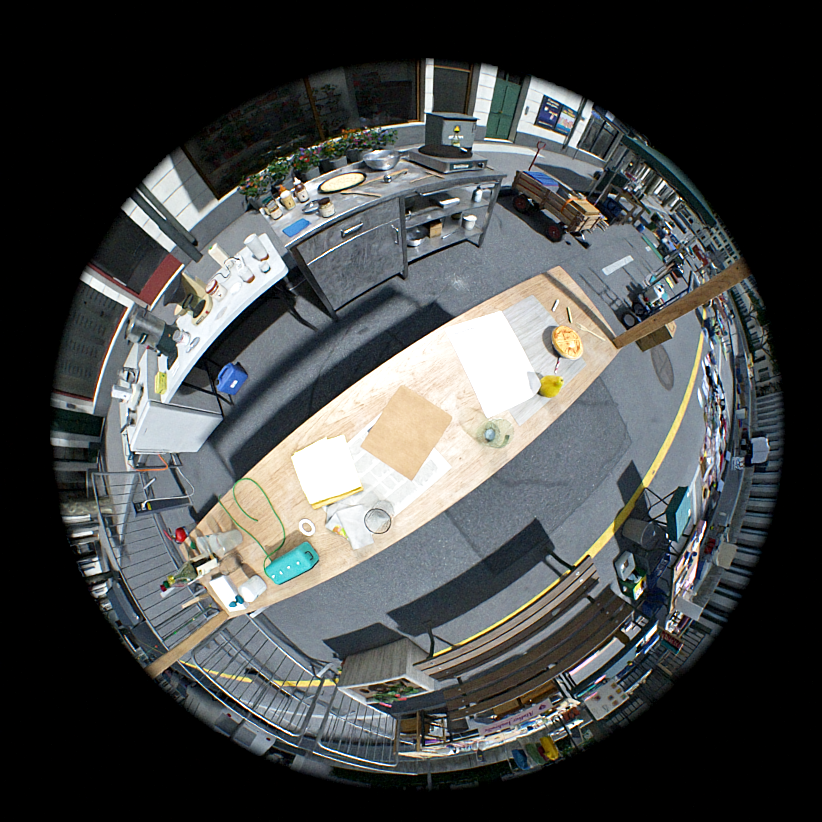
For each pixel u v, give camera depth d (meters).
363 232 0.965
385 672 1.002
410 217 1.102
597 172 1.696
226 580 0.535
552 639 0.856
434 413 0.617
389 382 0.626
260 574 0.570
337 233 0.868
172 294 0.537
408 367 0.629
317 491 0.586
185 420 1.102
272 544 0.583
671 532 0.933
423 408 0.618
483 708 0.564
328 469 0.592
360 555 0.583
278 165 1.038
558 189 1.268
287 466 0.605
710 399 1.554
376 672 1.023
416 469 0.603
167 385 0.820
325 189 0.755
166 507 1.111
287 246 0.739
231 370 1.366
